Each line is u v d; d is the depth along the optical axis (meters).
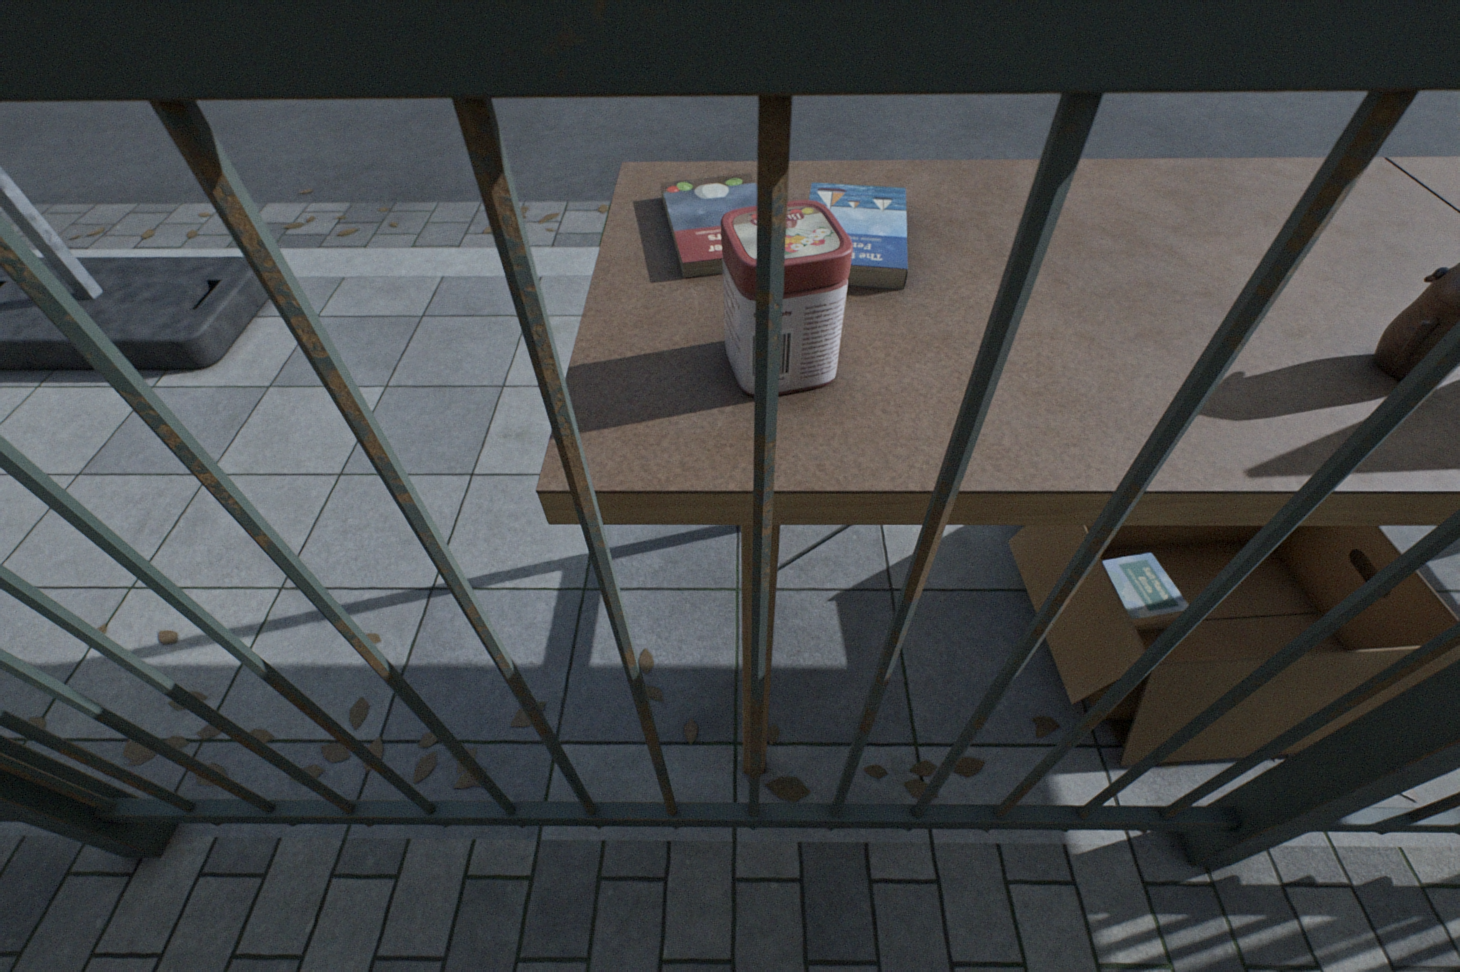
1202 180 0.852
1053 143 0.254
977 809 0.921
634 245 0.766
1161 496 0.530
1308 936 0.955
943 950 0.949
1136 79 0.230
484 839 1.048
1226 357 0.326
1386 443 0.555
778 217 0.275
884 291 0.702
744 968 0.938
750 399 0.598
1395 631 1.136
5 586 0.495
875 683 0.607
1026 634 0.546
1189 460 0.545
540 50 0.225
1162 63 0.226
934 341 0.648
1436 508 0.538
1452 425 0.567
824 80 0.231
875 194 0.787
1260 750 0.736
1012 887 0.998
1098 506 0.540
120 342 1.719
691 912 0.982
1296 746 1.103
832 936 0.961
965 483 0.532
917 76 0.230
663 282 0.717
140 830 0.999
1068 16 0.217
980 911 0.979
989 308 0.681
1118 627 1.063
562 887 1.004
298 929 0.974
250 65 0.229
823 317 0.546
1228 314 0.318
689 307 0.688
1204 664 0.999
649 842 1.042
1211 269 0.722
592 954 0.951
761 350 0.326
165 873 1.022
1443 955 0.939
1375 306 0.676
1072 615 1.150
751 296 0.521
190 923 0.980
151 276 1.900
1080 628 1.130
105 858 1.036
